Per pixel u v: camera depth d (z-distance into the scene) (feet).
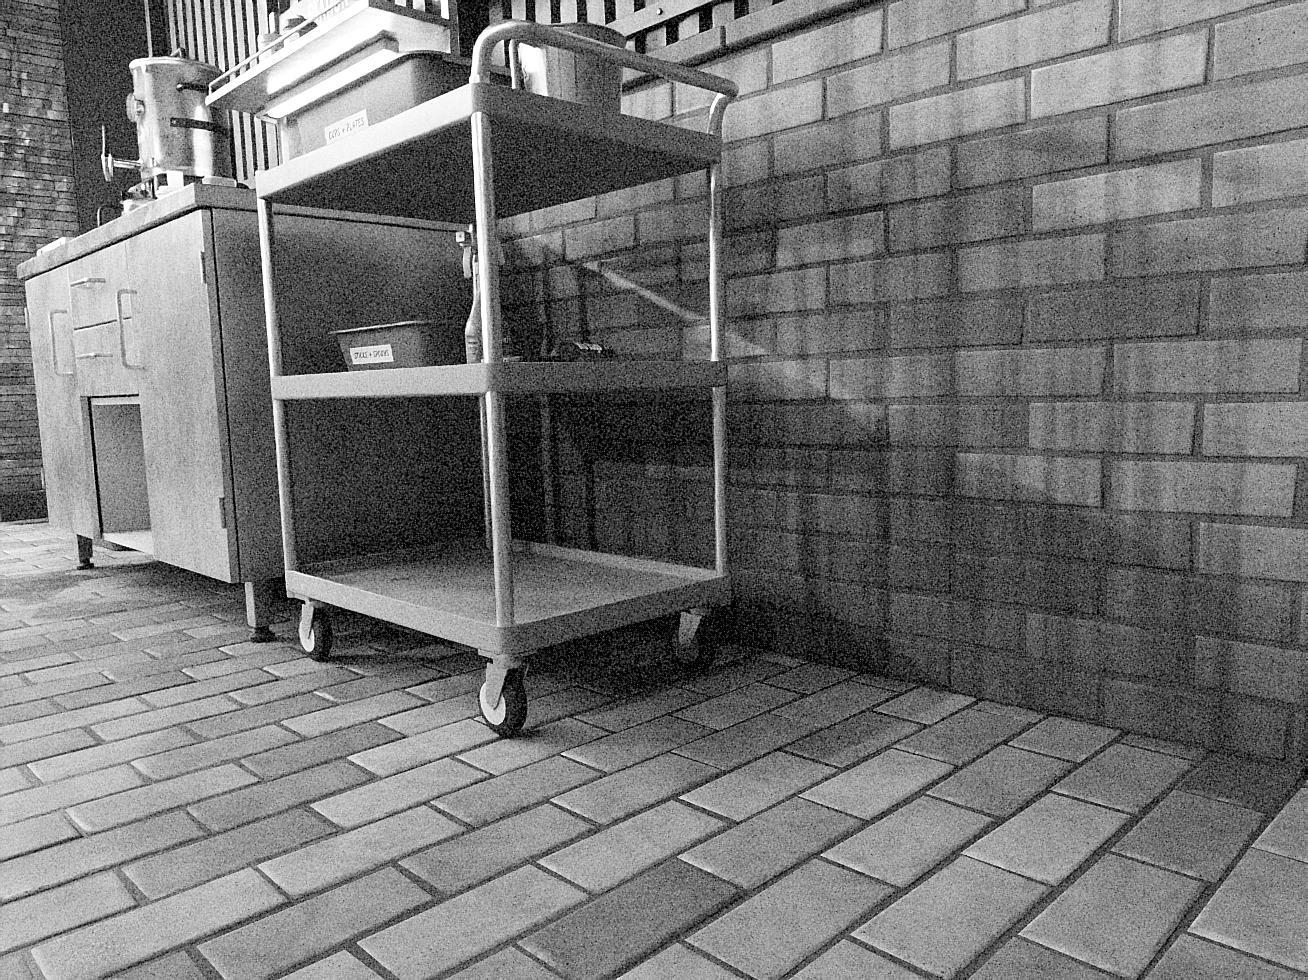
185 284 6.157
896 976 2.617
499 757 4.260
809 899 3.018
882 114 4.882
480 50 3.957
